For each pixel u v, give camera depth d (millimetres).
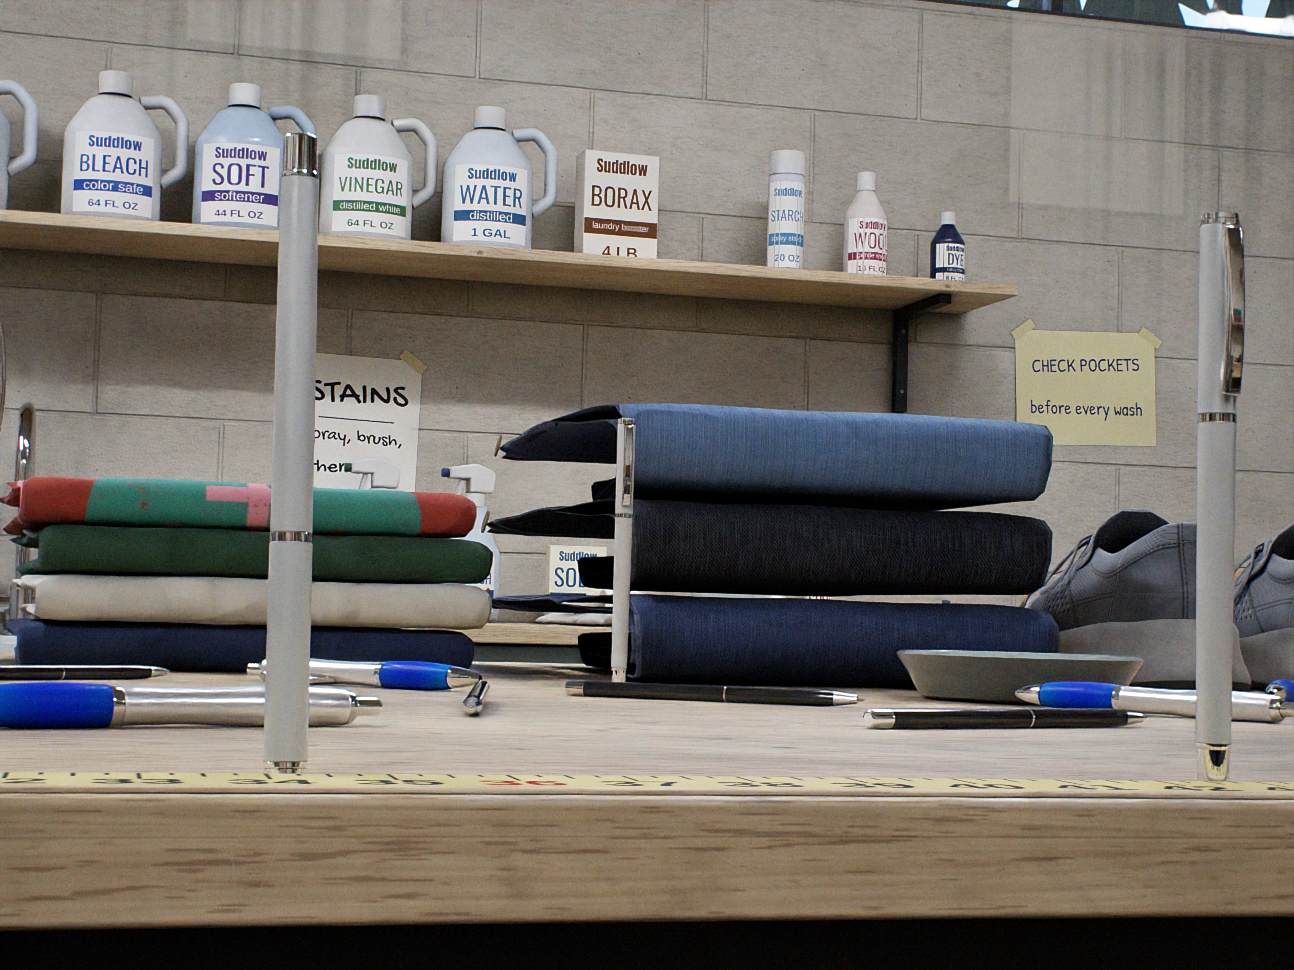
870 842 424
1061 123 3818
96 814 386
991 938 468
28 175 3342
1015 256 3780
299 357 439
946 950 465
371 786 406
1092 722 757
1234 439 496
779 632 1124
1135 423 3823
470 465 3343
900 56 3743
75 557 1081
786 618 1126
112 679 970
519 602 1319
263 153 3268
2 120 3195
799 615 1128
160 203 3393
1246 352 3891
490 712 746
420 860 401
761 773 485
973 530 1157
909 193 3733
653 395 3590
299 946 428
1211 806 445
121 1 3394
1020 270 3781
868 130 3719
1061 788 446
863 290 3504
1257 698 845
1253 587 1360
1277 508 3890
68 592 1077
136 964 420
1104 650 1266
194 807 390
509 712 749
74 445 3337
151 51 3402
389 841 399
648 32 3623
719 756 541
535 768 481
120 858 386
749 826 418
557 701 856
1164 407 3841
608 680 1153
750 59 3669
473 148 3370
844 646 1131
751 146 3661
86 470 3340
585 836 409
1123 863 439
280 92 3453
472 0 3545
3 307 3321
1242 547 3867
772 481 1133
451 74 3529
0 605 3231
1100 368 3811
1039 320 3786
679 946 449
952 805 430
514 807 406
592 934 444
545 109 3568
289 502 435
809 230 3680
